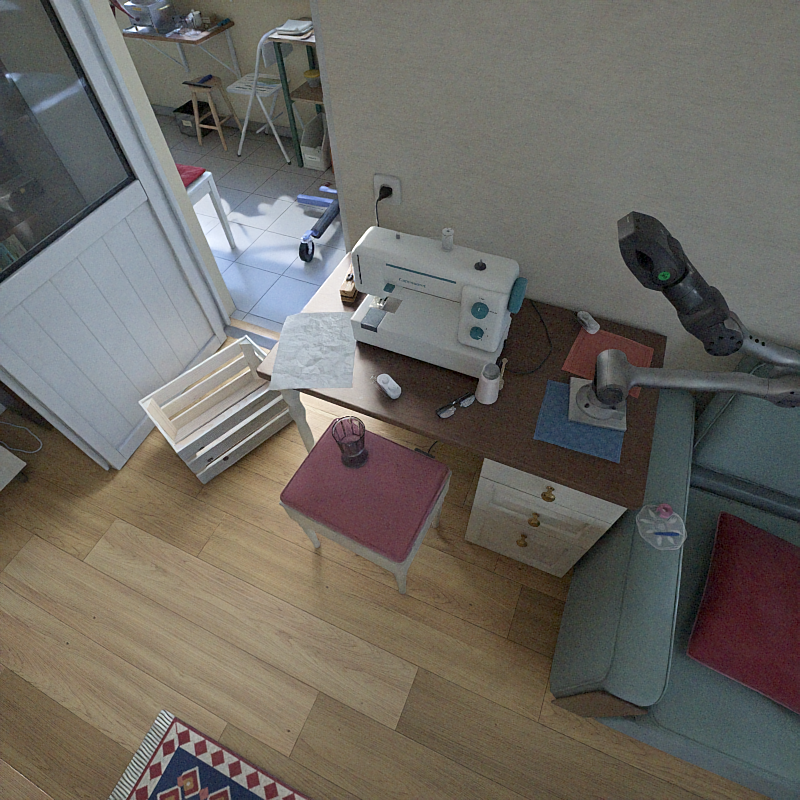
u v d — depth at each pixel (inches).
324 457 55.30
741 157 35.46
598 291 50.07
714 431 49.51
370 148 47.95
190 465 68.36
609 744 53.07
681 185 38.79
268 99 134.79
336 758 52.94
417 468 54.25
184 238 76.68
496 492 49.76
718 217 39.48
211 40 127.39
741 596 41.25
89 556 67.32
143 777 51.78
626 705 37.51
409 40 38.67
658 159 38.01
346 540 52.42
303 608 62.70
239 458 75.69
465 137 43.16
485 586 63.87
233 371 80.24
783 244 38.91
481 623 61.13
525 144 41.47
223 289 91.66
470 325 42.61
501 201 46.66
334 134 49.22
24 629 61.50
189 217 77.97
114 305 65.98
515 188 45.02
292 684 57.44
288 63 124.02
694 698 40.59
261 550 67.43
